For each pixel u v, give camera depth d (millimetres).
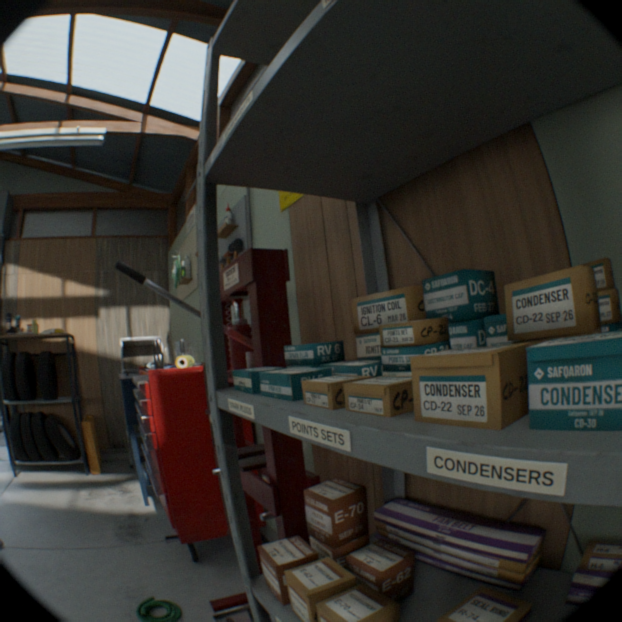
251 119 486
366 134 560
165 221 3770
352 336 995
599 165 405
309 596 413
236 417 1175
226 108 2149
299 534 781
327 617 362
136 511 1908
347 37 328
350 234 987
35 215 2959
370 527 924
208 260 669
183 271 2651
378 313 716
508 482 156
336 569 482
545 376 173
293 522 780
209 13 1388
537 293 249
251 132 522
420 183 758
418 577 539
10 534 1171
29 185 2931
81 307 3106
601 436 131
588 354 148
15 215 2820
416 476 782
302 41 332
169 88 2187
